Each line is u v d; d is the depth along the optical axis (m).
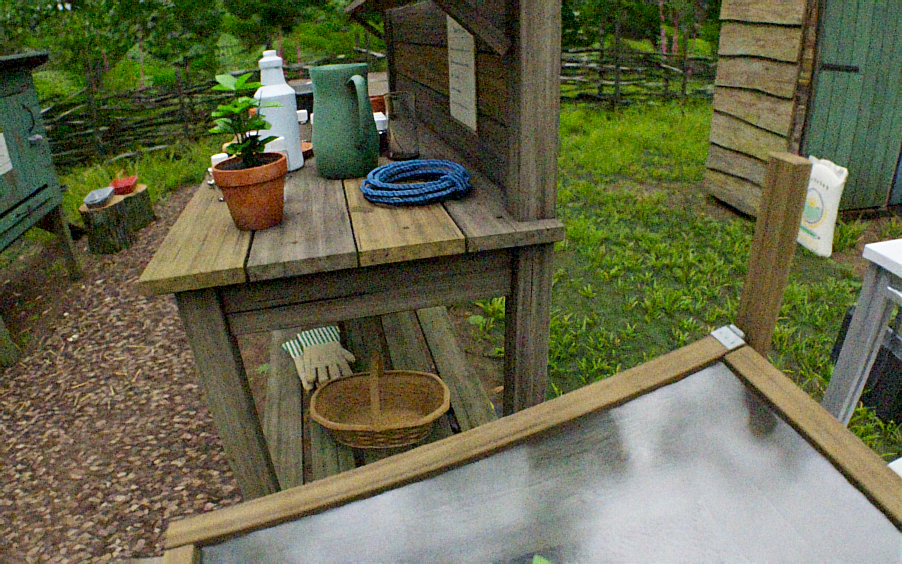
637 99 5.882
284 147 1.025
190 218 0.865
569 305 2.276
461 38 0.994
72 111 4.692
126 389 1.827
